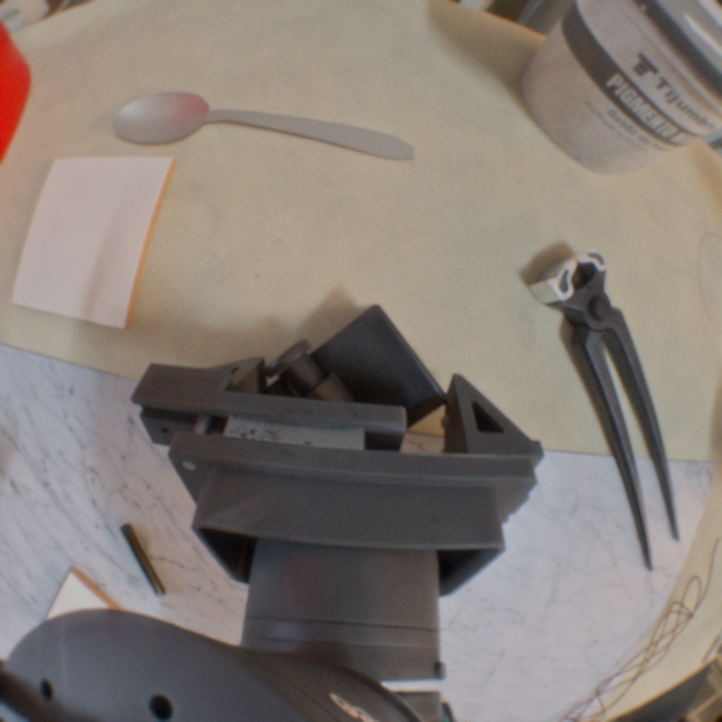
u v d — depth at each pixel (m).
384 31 0.190
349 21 0.187
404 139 0.192
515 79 0.199
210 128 0.182
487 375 0.199
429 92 0.193
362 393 0.164
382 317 0.157
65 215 0.166
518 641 0.204
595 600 0.210
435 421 0.196
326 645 0.066
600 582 0.210
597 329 0.185
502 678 0.205
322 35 0.186
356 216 0.191
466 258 0.197
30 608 0.169
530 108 0.198
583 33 0.118
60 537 0.174
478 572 0.101
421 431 0.196
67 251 0.167
